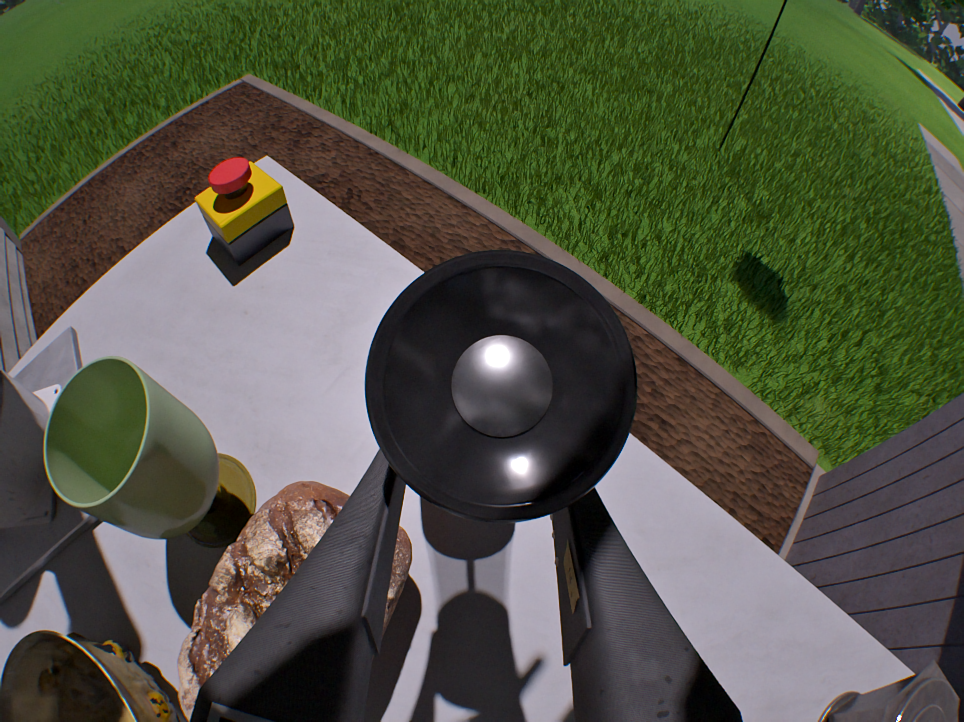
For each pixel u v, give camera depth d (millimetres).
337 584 79
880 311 1496
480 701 230
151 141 1758
